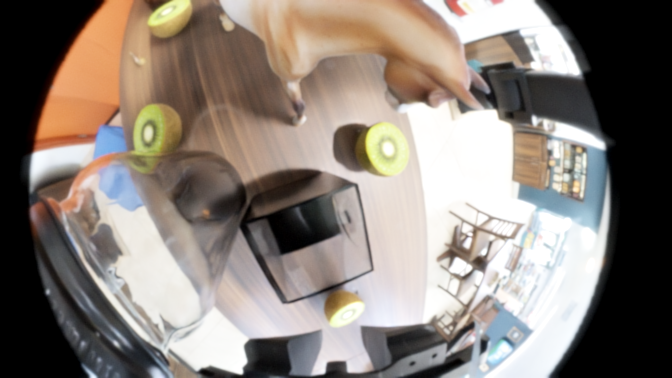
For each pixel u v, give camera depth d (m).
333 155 0.183
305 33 0.051
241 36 0.126
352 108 0.175
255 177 0.169
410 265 0.255
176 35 0.099
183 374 1.146
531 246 3.050
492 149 1.766
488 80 0.124
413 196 0.222
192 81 0.127
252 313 0.208
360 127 0.182
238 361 1.585
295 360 0.076
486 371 1.553
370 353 0.095
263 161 0.168
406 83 0.050
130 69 0.089
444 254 1.829
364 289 0.242
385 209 0.214
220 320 1.358
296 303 0.219
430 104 0.051
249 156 0.163
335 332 0.257
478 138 1.620
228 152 0.157
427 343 0.057
